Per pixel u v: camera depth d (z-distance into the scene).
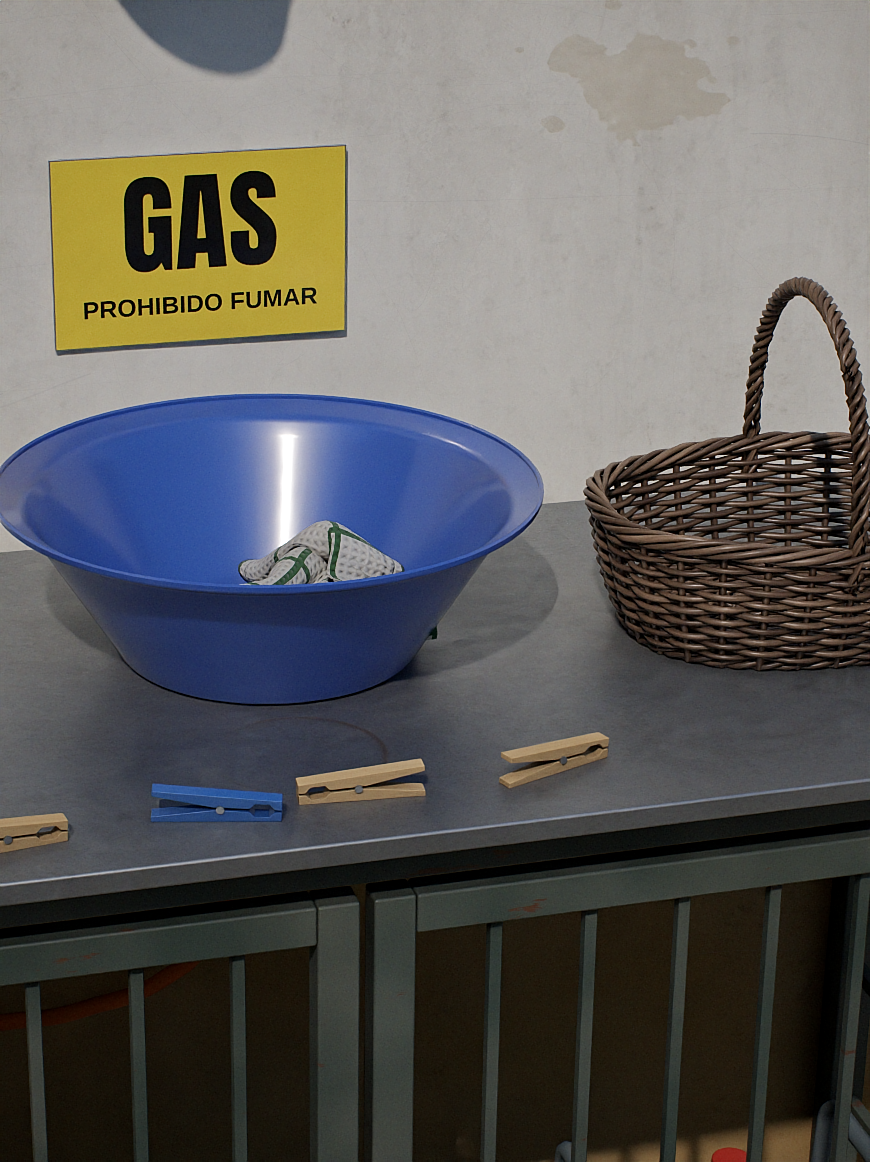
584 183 1.916
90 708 1.660
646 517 1.841
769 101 1.932
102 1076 2.069
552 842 1.579
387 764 1.558
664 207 1.940
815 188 1.966
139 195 1.821
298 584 1.555
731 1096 2.249
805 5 1.913
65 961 1.517
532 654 1.745
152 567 1.803
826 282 1.995
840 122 1.952
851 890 2.162
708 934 2.181
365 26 1.830
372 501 1.829
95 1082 2.070
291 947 1.554
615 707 1.673
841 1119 1.721
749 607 1.692
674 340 1.979
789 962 2.214
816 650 1.715
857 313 2.011
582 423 1.983
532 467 1.741
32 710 1.656
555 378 1.964
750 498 1.872
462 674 1.715
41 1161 1.569
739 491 1.869
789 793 1.576
